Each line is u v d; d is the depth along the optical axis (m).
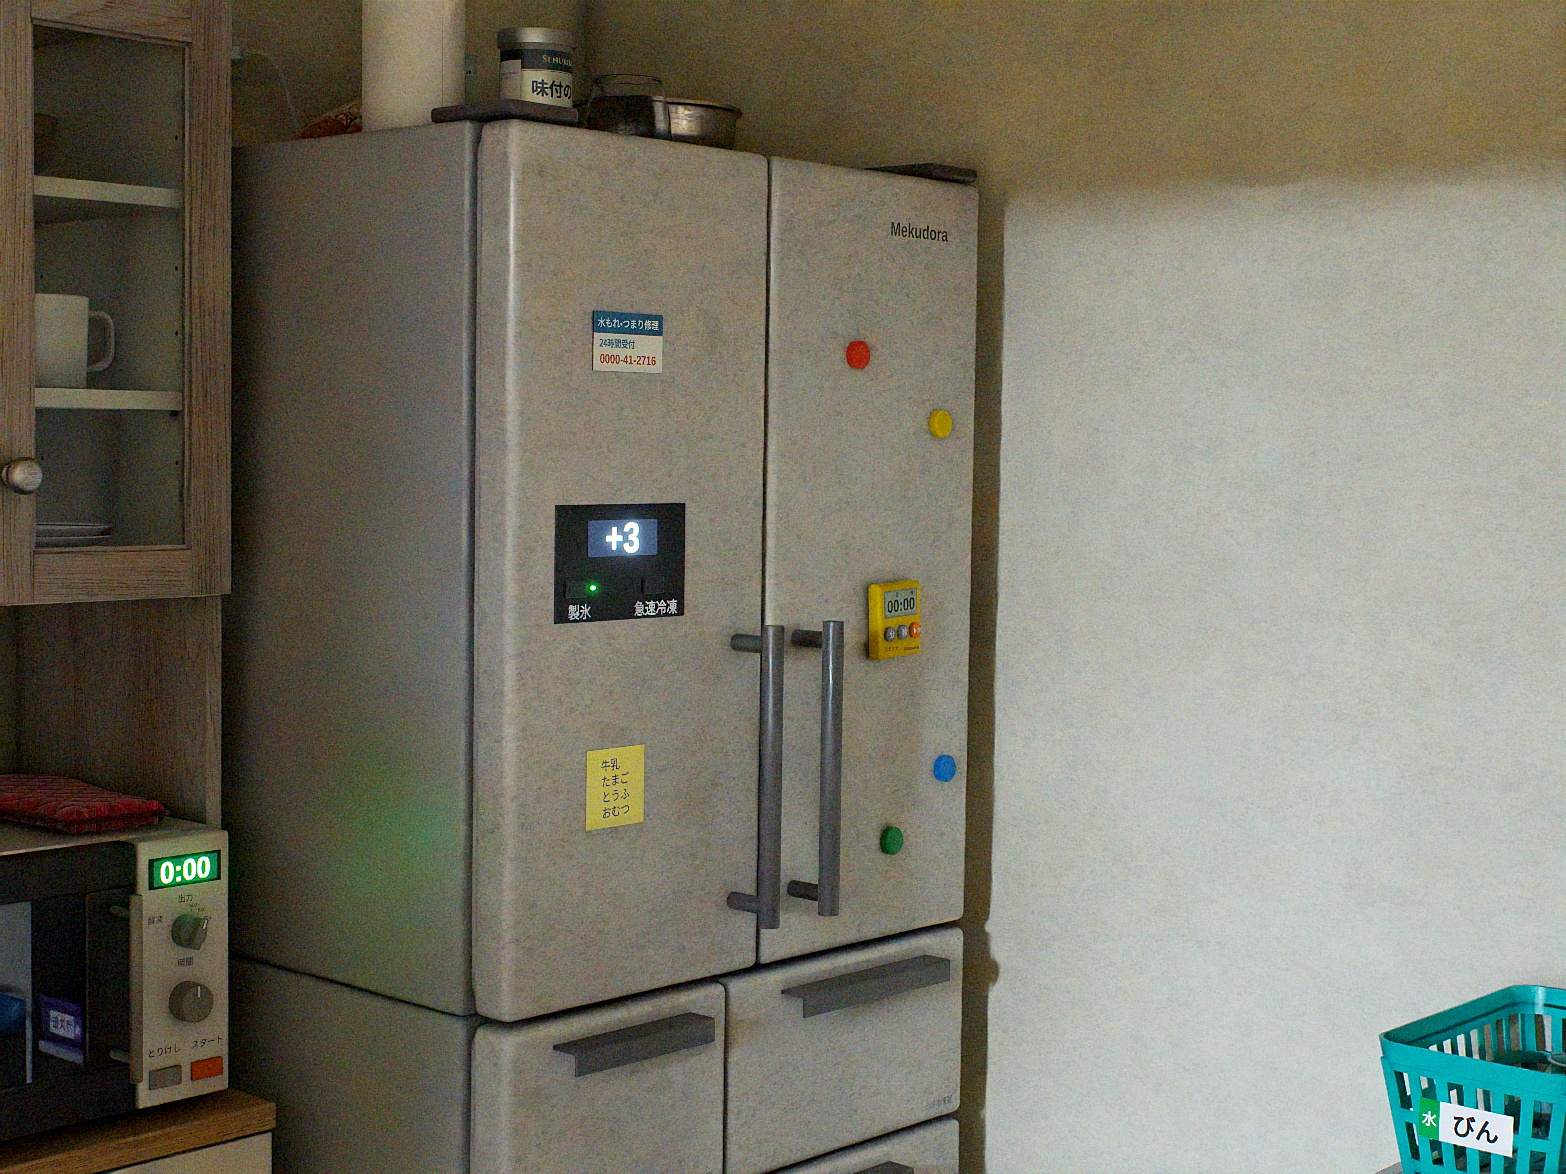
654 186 2.233
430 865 2.218
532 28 2.466
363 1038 2.296
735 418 2.333
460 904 2.191
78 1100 2.166
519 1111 2.169
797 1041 2.454
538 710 2.160
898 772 2.553
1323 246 2.415
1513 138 2.274
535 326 2.131
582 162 2.163
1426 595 2.353
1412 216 2.348
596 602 2.204
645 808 2.269
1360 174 2.384
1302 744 2.453
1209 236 2.505
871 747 2.517
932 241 2.547
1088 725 2.633
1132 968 2.606
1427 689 2.356
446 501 2.182
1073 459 2.633
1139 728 2.588
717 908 2.352
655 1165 2.307
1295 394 2.443
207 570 2.292
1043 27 2.639
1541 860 2.282
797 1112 2.460
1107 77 2.584
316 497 2.315
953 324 2.582
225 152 2.281
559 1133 2.208
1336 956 2.435
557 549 2.164
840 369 2.446
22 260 2.128
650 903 2.281
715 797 2.341
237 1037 2.439
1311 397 2.431
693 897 2.326
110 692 2.438
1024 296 2.670
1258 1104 2.504
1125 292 2.579
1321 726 2.437
